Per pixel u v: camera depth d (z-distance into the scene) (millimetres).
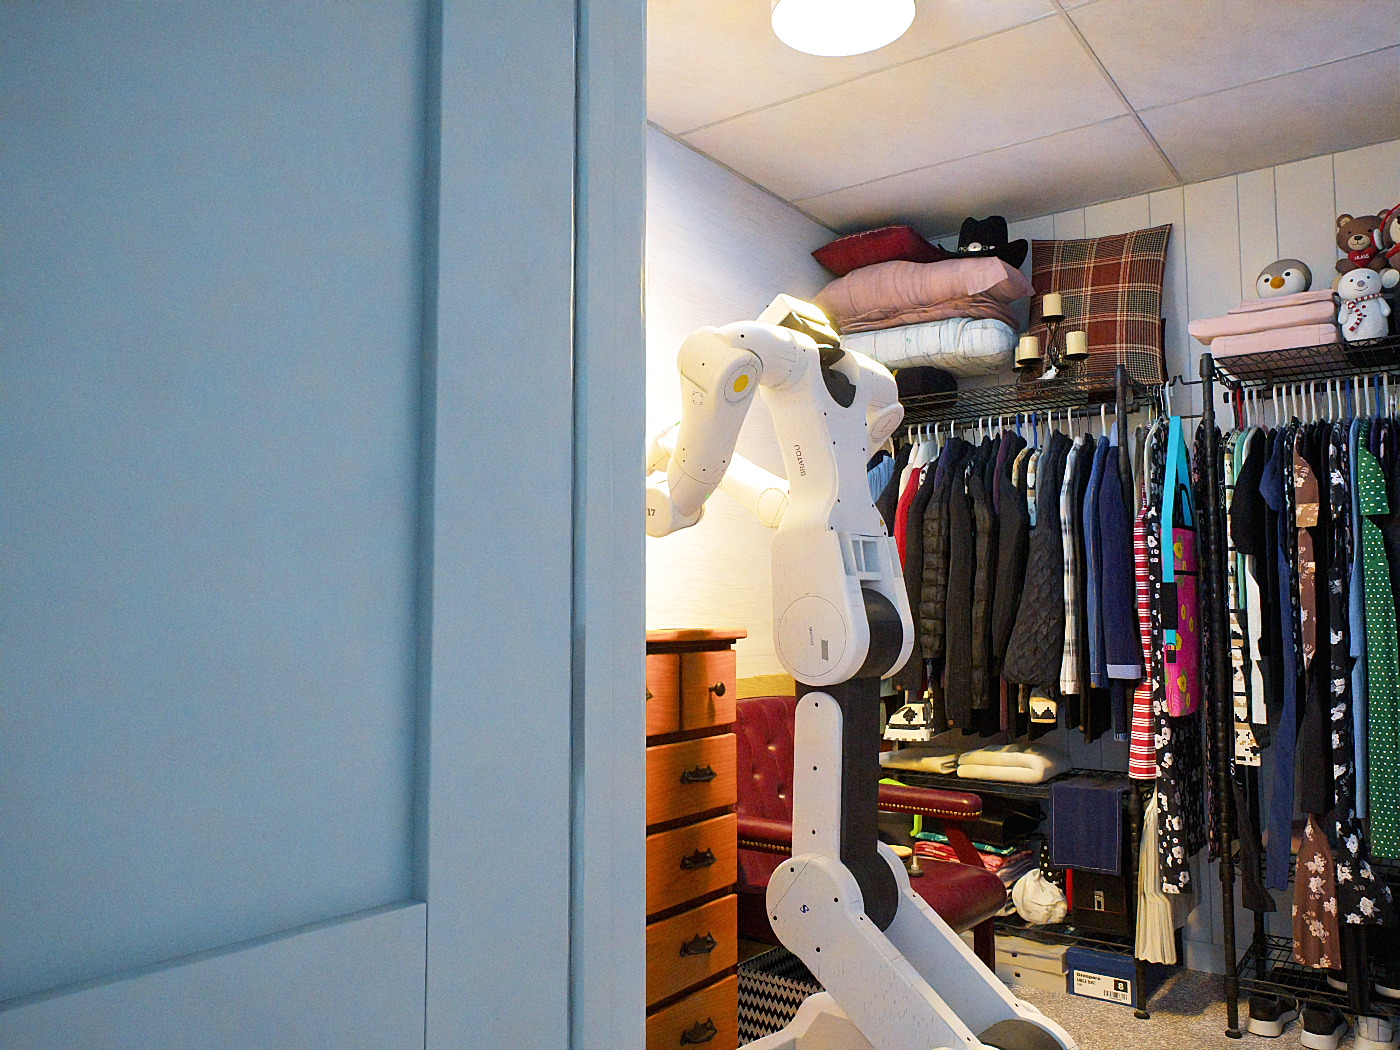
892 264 3470
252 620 523
